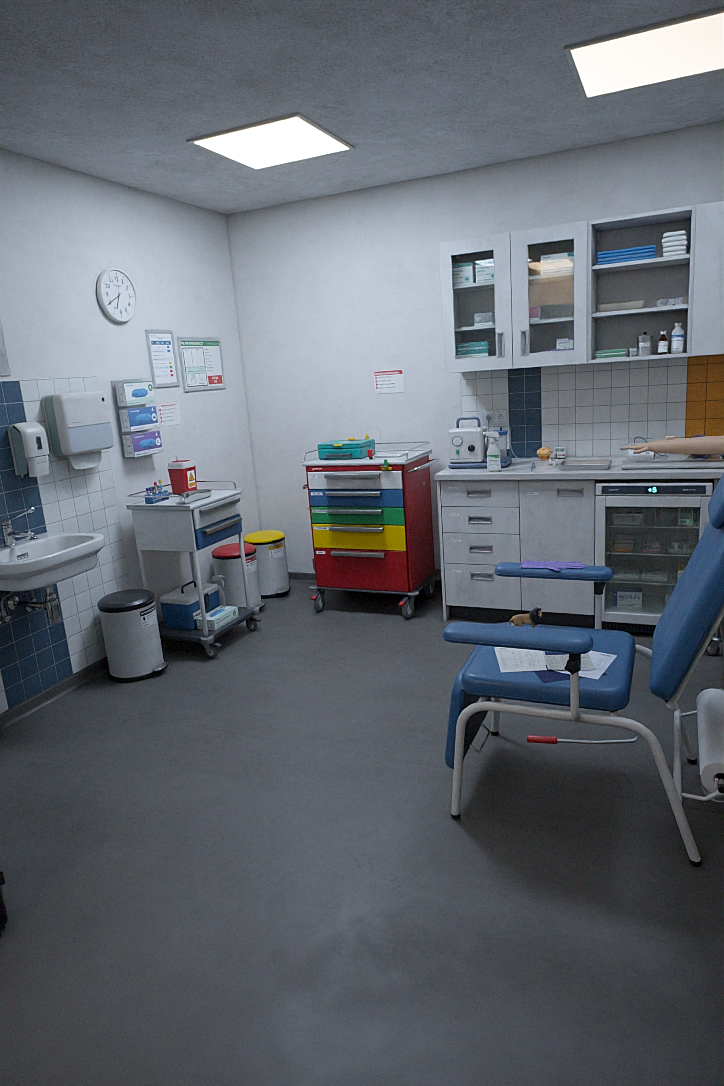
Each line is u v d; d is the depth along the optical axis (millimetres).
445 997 1714
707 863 2092
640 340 3725
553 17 2343
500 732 2915
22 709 3381
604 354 3805
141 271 4046
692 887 2003
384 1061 1567
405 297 4430
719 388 3855
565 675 2221
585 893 2011
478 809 2424
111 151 3335
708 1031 1580
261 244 4730
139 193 4012
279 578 4914
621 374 4034
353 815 2443
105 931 2004
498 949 1842
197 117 2989
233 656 3929
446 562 4132
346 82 2743
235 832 2399
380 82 2767
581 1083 1488
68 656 3625
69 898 2145
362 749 2864
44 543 3313
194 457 4542
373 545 4304
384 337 4548
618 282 3913
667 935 1846
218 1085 1541
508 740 2849
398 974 1789
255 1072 1564
